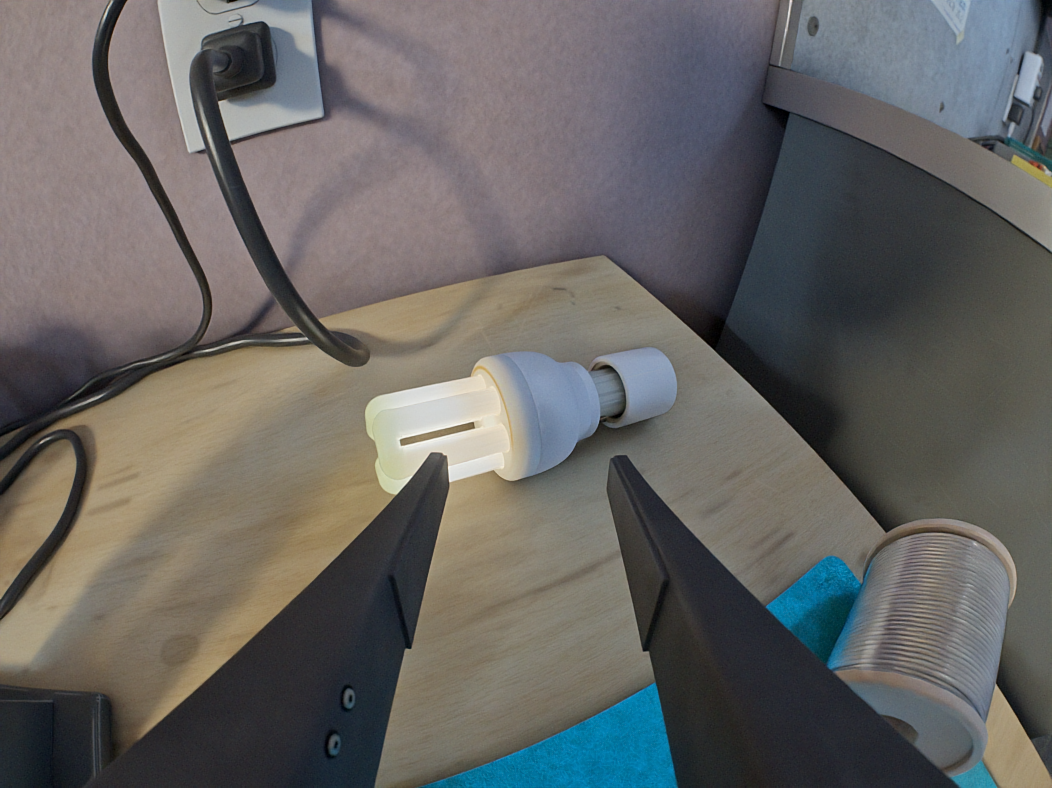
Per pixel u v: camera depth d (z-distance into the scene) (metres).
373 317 0.230
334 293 0.239
